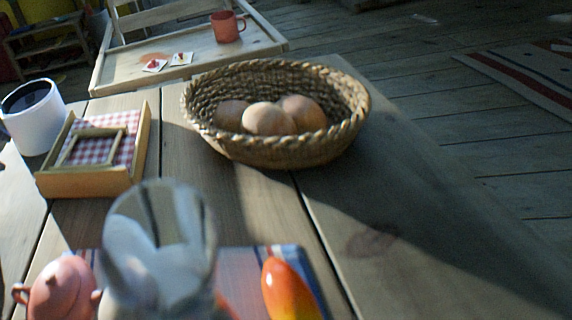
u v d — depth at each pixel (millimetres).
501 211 326
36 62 2966
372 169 409
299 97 499
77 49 2761
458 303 278
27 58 3113
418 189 370
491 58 1379
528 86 1202
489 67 1339
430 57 1515
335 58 635
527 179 942
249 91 595
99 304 342
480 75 1329
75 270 364
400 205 361
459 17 1713
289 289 288
